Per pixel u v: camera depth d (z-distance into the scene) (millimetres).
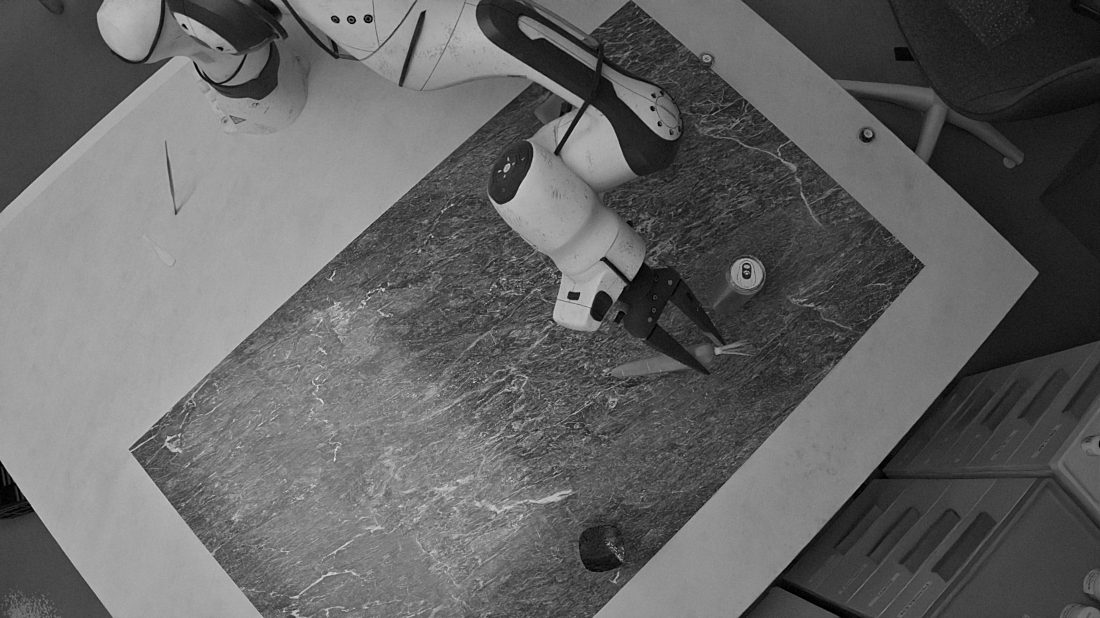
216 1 640
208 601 1085
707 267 1184
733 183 1213
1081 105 1521
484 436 1132
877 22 2291
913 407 1136
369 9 641
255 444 1132
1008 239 2135
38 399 1152
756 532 1100
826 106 1245
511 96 1253
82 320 1179
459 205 1210
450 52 678
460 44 675
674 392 1143
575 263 796
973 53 1682
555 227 761
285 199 1218
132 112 1258
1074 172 2016
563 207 754
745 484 1115
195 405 1145
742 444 1125
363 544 1099
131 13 871
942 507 1449
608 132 751
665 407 1138
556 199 749
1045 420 1364
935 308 1169
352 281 1185
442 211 1208
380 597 1083
